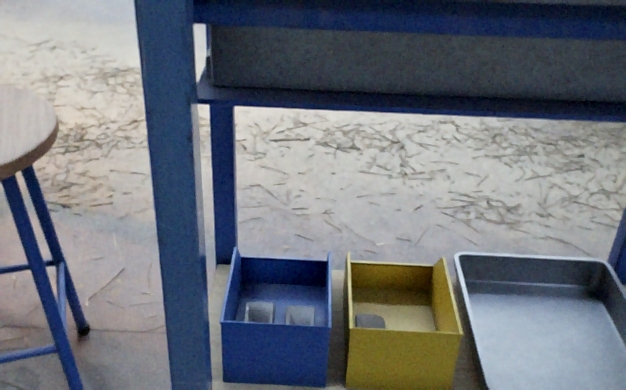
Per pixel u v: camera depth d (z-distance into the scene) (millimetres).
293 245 1696
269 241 1707
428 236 1748
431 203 1880
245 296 1238
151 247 1671
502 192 1934
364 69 770
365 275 1251
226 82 784
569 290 1289
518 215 1843
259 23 670
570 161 2102
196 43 2861
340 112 2345
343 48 758
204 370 806
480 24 663
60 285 1229
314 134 2201
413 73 771
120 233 1716
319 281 1263
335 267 1628
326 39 753
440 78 773
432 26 665
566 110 766
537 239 1752
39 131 980
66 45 2786
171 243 709
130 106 2327
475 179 1993
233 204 1256
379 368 1044
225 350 1036
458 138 2208
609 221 1831
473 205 1875
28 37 2846
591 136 2249
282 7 661
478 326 1197
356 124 2266
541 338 1178
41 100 1066
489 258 1277
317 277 1258
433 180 1980
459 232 1767
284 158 2062
